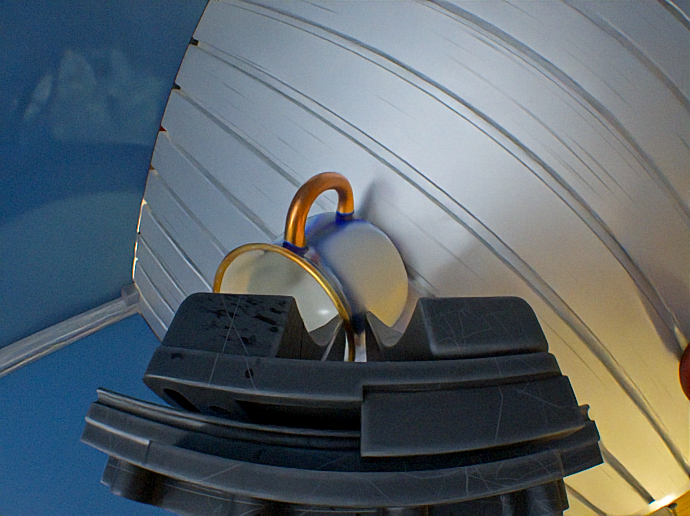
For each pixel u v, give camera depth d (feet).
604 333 0.517
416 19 0.514
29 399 0.778
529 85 0.463
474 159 0.567
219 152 0.874
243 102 0.779
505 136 0.553
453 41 0.500
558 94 0.440
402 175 0.652
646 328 0.458
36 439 0.689
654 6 0.241
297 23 0.668
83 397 0.991
